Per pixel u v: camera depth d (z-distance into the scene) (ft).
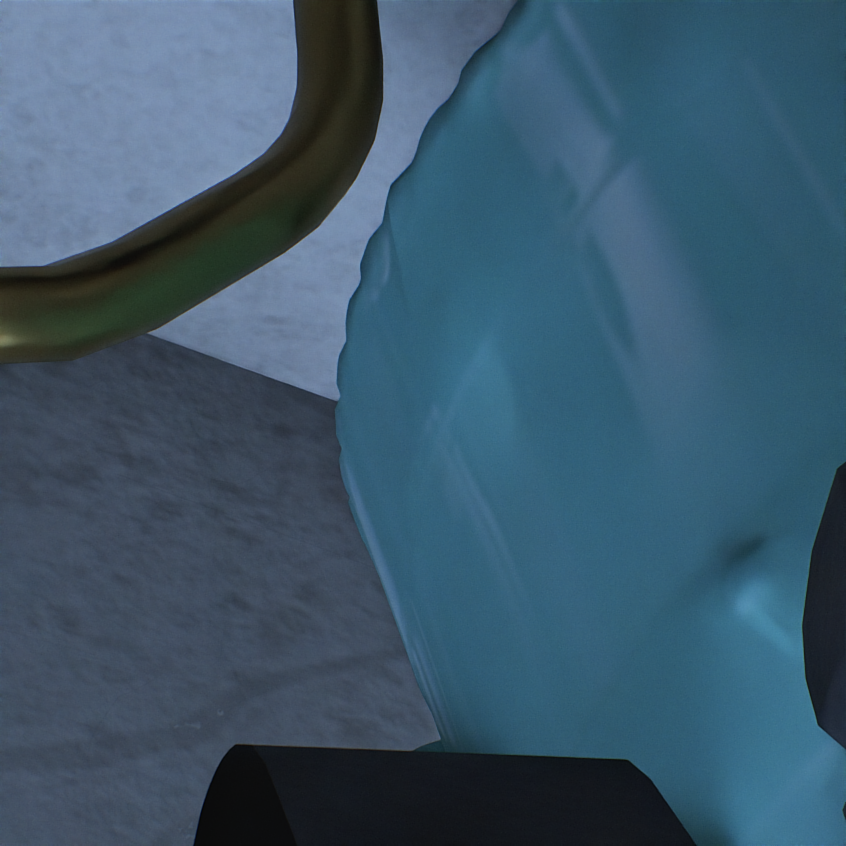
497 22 1.355
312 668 1.600
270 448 1.679
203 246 0.834
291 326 1.575
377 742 1.593
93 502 1.589
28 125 1.444
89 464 1.603
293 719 1.572
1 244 1.530
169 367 1.675
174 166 1.464
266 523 1.644
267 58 1.388
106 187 1.482
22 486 1.570
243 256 0.849
